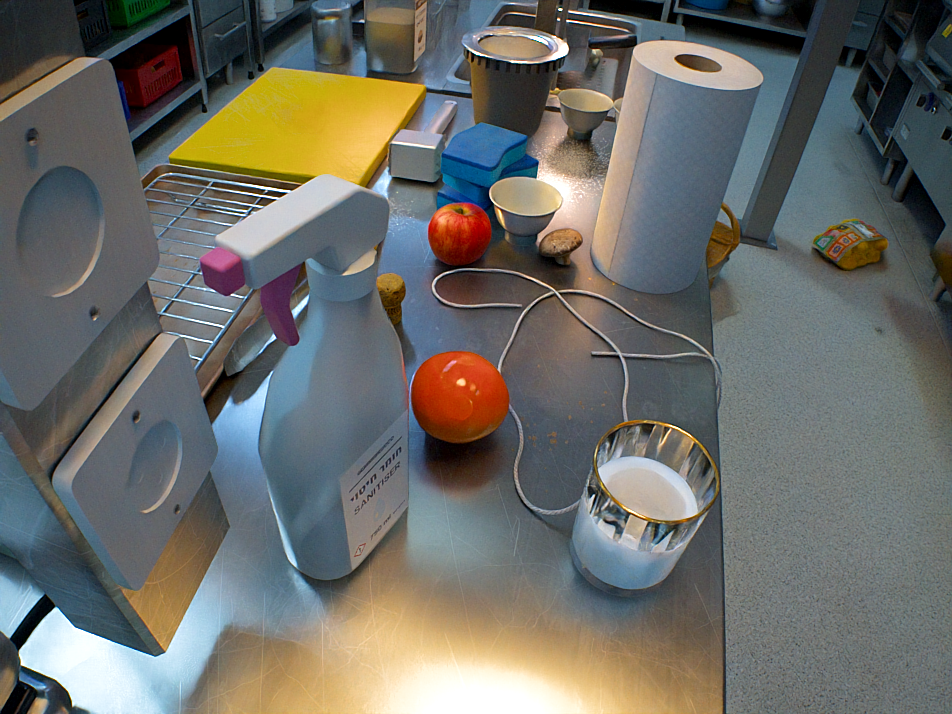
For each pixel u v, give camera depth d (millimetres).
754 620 1394
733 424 1809
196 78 2844
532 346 646
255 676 404
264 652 416
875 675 1306
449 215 692
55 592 299
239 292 670
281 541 476
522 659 427
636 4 4779
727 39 4356
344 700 399
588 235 793
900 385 1972
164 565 316
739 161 2980
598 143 975
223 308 622
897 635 1375
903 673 1310
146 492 276
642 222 669
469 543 488
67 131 187
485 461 543
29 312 188
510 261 743
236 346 582
